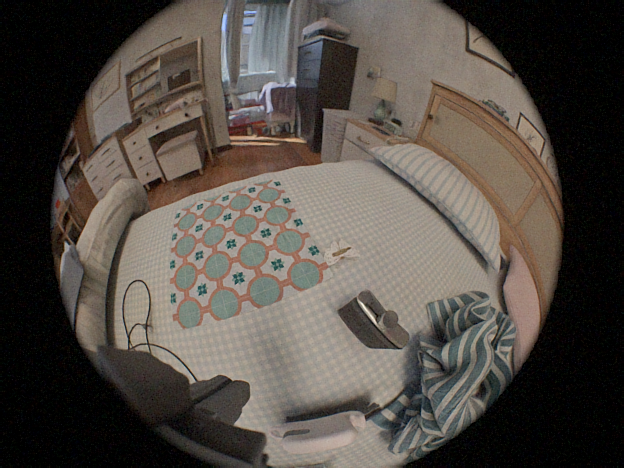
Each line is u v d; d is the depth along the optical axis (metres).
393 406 0.105
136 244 0.264
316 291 0.261
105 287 0.125
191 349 0.161
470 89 0.314
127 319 0.139
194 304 0.215
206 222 0.336
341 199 0.419
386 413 0.099
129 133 0.658
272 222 0.352
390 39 0.540
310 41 0.897
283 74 1.399
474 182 0.488
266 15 0.919
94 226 0.131
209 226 0.329
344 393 0.144
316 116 1.402
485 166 0.396
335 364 0.180
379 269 0.293
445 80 0.439
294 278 0.273
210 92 1.118
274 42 1.494
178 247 0.283
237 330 0.203
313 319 0.229
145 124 0.699
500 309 0.174
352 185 0.468
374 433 0.072
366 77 1.023
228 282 0.253
